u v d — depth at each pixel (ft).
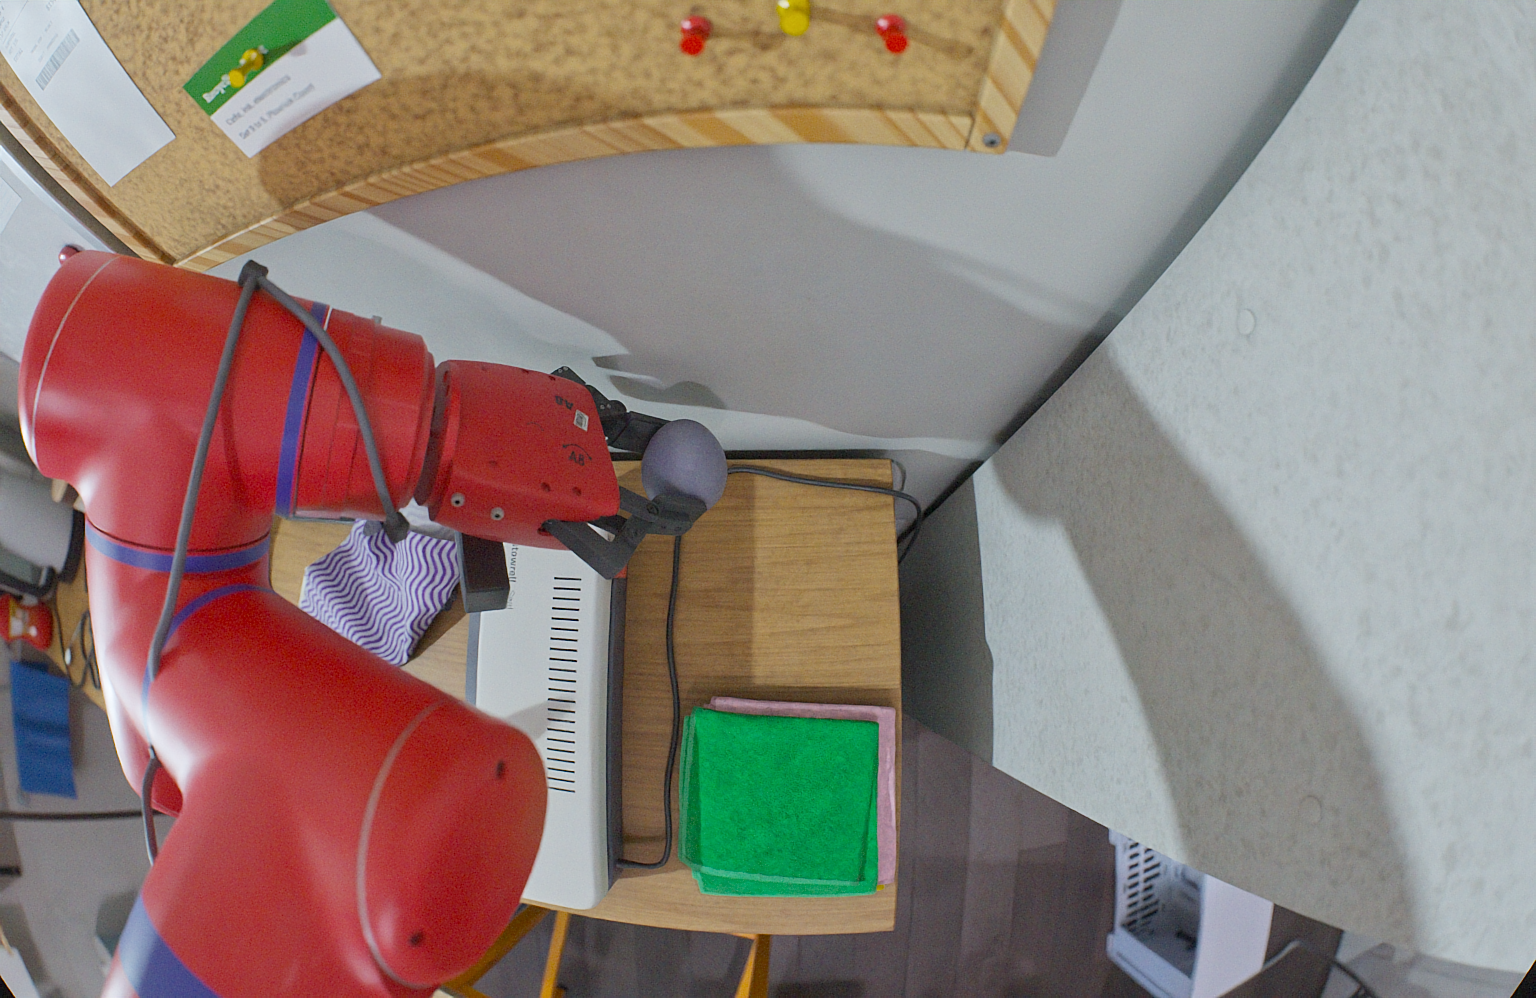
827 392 1.333
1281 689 0.450
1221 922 1.773
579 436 0.943
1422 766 0.194
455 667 1.489
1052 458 1.205
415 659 1.499
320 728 0.347
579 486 0.874
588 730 1.211
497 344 1.089
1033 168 0.623
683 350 1.141
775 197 0.719
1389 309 0.292
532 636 1.289
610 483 0.938
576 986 2.894
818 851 1.216
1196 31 0.352
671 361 1.187
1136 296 0.867
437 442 0.741
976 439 1.621
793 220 0.765
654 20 0.416
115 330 0.307
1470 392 0.194
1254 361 0.535
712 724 1.331
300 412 0.516
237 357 0.447
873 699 1.423
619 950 3.026
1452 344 0.211
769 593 1.534
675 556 1.562
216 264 0.609
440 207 0.685
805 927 1.206
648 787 1.366
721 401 1.388
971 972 2.822
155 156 0.362
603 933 3.078
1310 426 0.438
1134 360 0.843
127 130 0.290
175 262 0.575
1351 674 0.337
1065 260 0.801
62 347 0.242
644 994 2.881
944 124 0.521
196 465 0.388
